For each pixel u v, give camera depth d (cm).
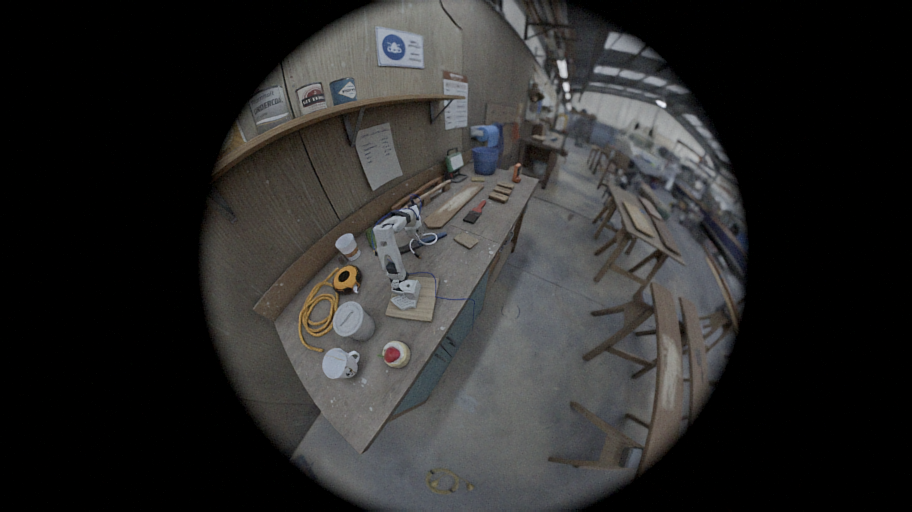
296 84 18.3
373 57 32.4
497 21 57.9
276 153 26.0
